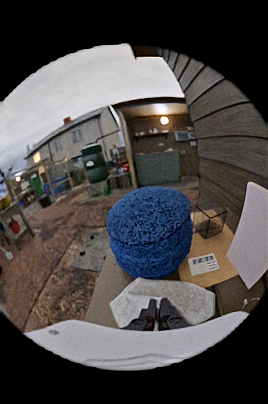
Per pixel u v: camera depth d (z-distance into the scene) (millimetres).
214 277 161
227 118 204
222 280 144
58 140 8959
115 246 228
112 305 169
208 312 96
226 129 246
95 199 3105
